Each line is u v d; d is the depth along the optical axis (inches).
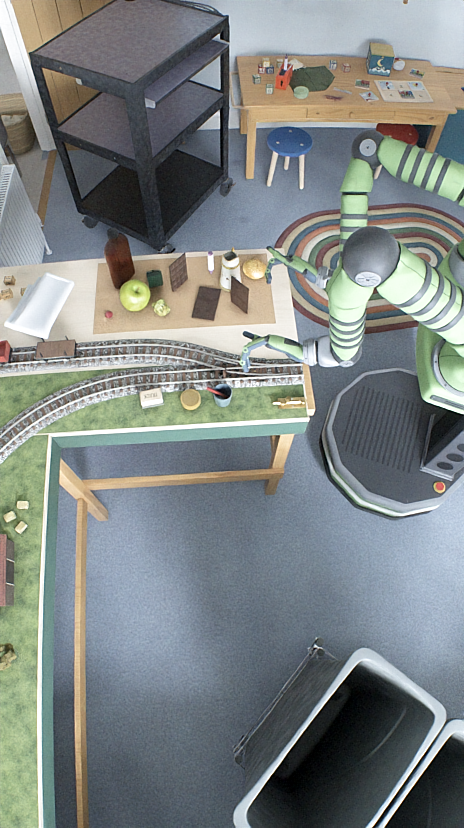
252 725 72.33
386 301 102.38
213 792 68.45
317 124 124.22
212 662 75.95
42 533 50.28
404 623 78.23
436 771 55.54
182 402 55.25
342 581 80.91
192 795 68.24
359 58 105.92
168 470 88.12
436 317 35.97
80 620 64.71
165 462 88.69
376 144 49.21
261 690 74.35
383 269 32.64
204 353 58.26
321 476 87.89
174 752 70.67
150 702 73.49
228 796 68.24
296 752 66.99
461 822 44.26
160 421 55.17
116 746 70.83
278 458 69.36
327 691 43.82
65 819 66.34
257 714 72.96
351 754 53.82
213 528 84.23
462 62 107.78
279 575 81.28
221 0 94.05
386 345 98.46
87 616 78.39
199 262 63.86
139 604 79.28
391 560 82.22
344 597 79.90
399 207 113.55
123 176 106.21
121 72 68.76
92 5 87.80
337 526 84.46
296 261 56.90
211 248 107.71
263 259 64.13
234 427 56.32
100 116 87.00
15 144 117.55
